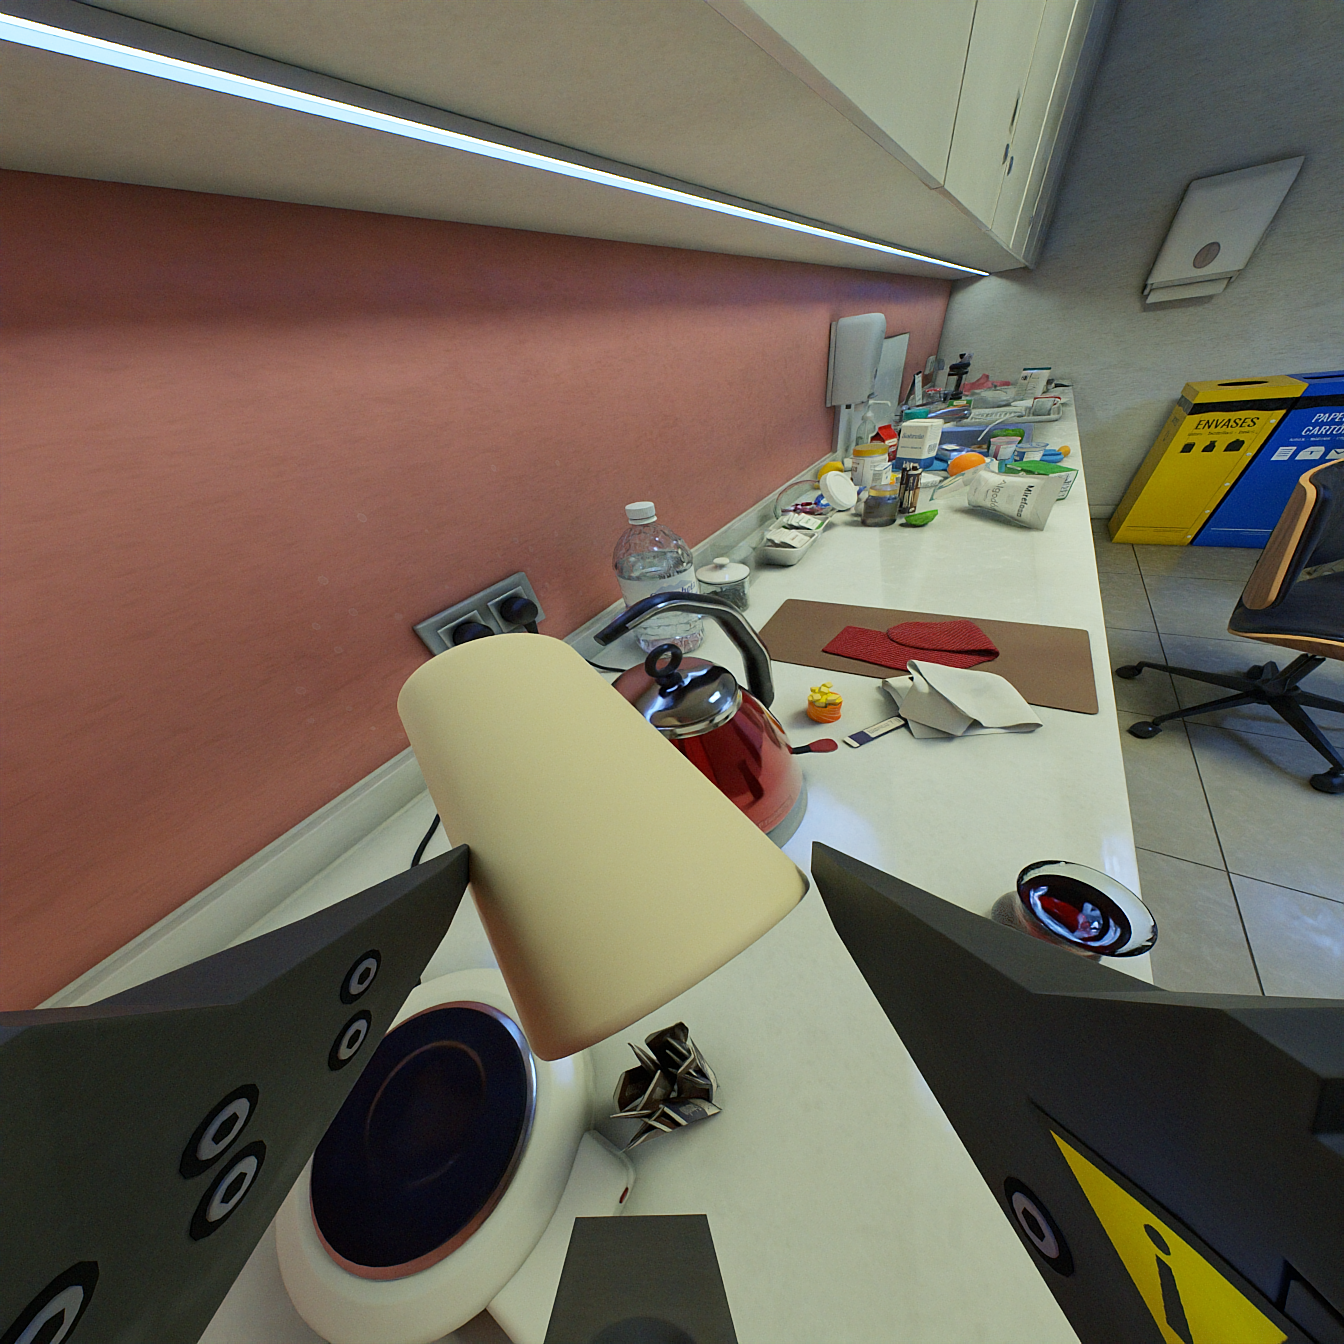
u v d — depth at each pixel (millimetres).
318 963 65
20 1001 321
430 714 128
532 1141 241
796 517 983
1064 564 774
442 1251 212
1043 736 478
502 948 97
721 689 342
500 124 262
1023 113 695
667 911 88
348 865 460
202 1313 51
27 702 286
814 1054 292
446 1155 235
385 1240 214
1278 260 1848
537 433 538
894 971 80
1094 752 453
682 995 328
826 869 103
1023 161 837
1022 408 1850
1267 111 1646
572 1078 264
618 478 676
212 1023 51
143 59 172
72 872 324
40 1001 329
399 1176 231
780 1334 212
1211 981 883
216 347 309
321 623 408
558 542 614
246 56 182
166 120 214
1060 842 384
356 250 354
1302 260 1824
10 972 313
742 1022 311
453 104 237
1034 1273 216
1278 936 928
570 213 429
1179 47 1636
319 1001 65
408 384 411
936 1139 255
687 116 287
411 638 482
